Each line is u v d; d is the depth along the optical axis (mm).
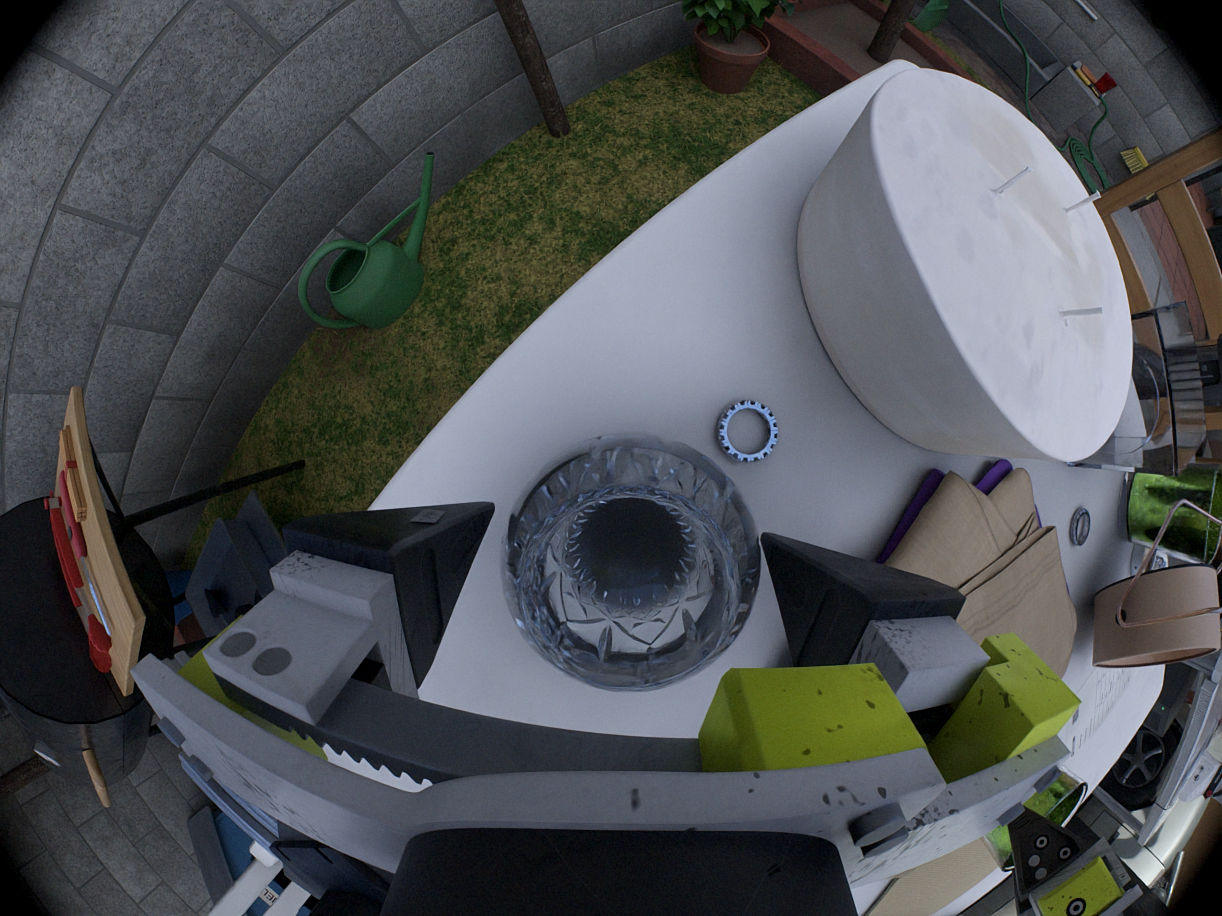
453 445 156
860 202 83
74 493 184
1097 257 59
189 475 843
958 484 118
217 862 504
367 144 561
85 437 206
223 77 220
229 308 614
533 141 826
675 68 769
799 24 641
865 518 143
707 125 782
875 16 581
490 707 164
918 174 68
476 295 870
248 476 729
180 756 178
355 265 775
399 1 303
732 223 139
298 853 145
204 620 728
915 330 84
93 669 199
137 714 250
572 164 824
